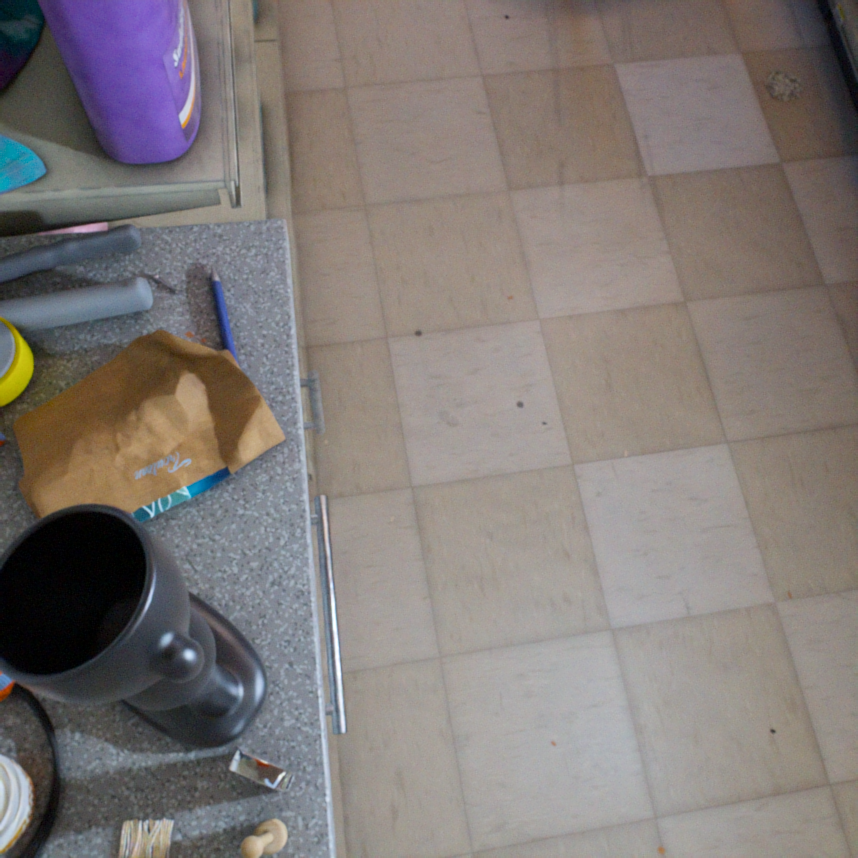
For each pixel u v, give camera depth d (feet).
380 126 6.271
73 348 2.325
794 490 5.481
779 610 5.207
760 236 6.137
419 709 4.885
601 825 4.731
